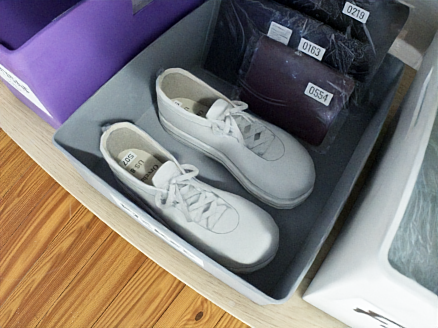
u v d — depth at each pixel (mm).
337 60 446
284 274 419
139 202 448
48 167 496
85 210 651
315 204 478
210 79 583
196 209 406
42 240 615
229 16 497
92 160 485
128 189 448
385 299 205
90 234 628
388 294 178
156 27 476
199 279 427
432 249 442
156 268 604
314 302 383
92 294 572
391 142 402
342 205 353
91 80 421
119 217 463
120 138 453
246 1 467
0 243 604
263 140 448
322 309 395
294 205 454
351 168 438
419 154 200
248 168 445
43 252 604
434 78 247
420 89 341
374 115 518
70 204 656
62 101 392
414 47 676
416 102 330
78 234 627
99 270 596
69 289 573
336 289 262
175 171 404
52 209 648
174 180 397
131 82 469
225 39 524
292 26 452
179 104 518
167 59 515
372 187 368
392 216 180
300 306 411
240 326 557
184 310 569
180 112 455
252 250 384
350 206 481
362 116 558
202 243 391
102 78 441
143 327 550
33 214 640
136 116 529
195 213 397
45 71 333
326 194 486
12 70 342
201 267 429
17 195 658
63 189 671
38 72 323
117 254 613
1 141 723
